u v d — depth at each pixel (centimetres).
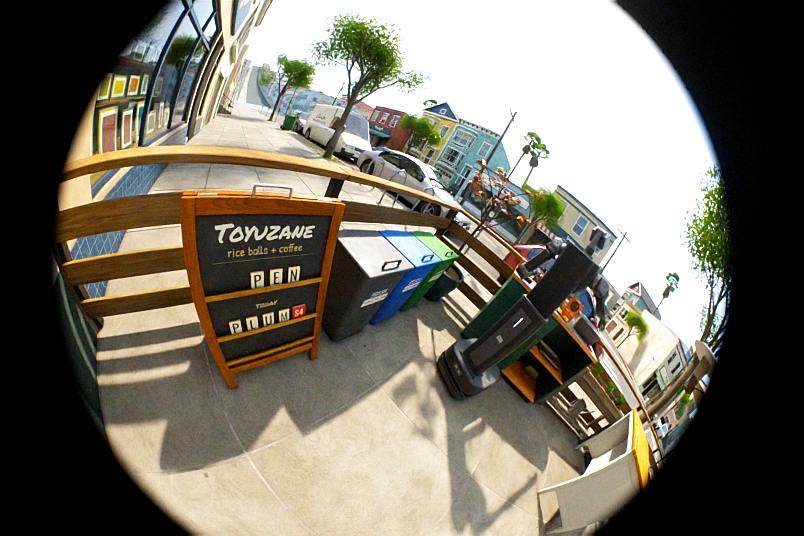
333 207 67.1
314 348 97.6
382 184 114.0
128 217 25.0
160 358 42.6
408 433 86.0
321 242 71.6
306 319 84.2
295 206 55.9
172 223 45.1
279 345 77.6
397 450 74.5
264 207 48.2
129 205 23.8
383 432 81.9
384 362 124.2
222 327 51.4
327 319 117.1
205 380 55.1
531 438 97.7
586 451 73.4
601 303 71.9
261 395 68.9
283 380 82.3
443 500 49.0
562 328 149.4
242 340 60.3
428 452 77.7
